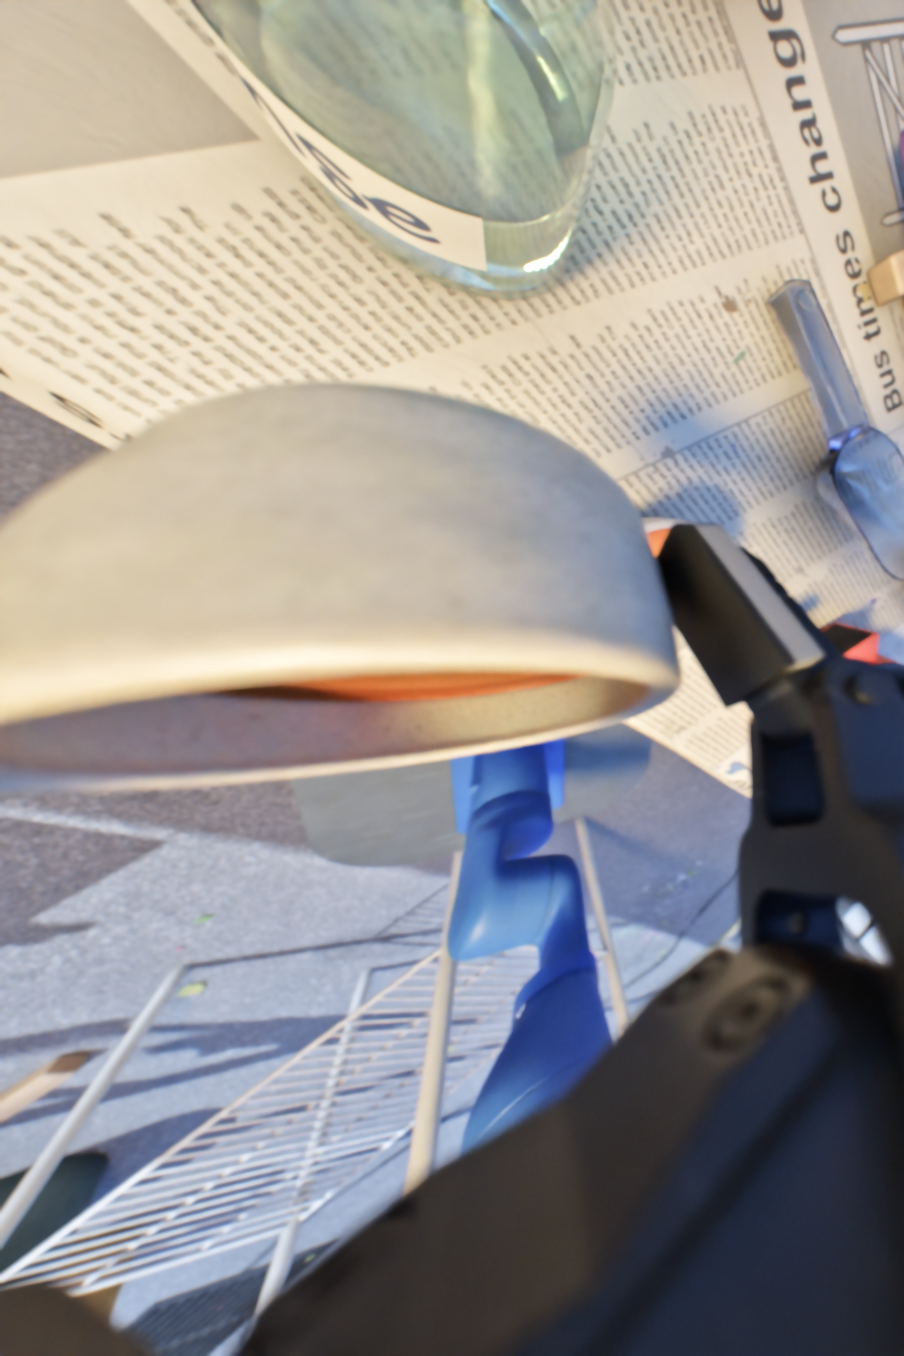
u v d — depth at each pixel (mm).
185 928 730
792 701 52
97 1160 784
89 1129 767
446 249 123
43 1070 684
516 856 471
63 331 115
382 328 146
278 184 124
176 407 129
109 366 120
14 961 630
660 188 173
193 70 111
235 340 130
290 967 851
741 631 56
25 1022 663
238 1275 1068
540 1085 248
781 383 235
